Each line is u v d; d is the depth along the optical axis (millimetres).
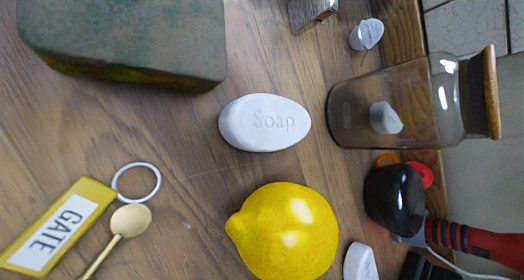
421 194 299
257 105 151
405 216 256
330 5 175
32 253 91
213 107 156
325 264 126
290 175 208
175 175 136
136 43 98
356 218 293
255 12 188
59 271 99
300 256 114
